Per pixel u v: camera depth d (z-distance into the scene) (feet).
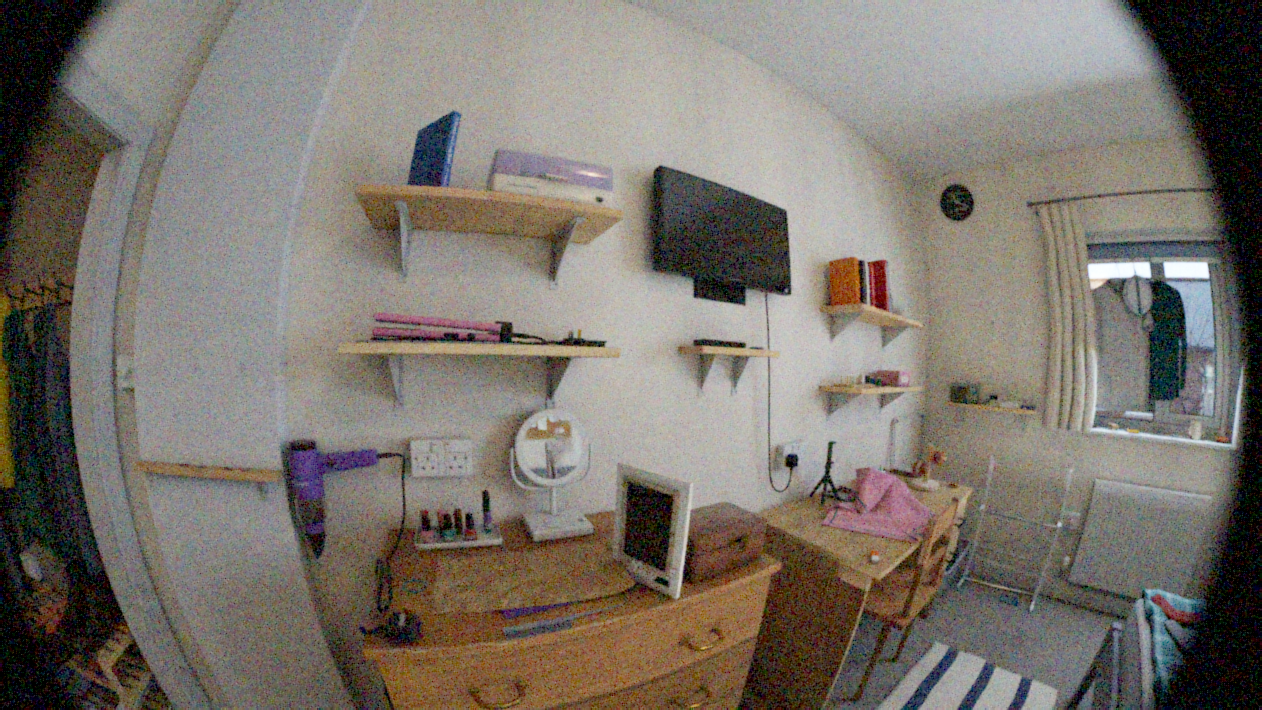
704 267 3.441
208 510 1.740
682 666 2.067
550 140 2.997
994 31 1.672
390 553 2.161
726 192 3.533
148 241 1.338
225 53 1.321
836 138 4.875
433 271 2.692
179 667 1.283
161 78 0.949
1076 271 2.966
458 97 2.607
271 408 2.034
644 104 3.366
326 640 2.171
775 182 4.185
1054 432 3.753
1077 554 2.736
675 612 1.994
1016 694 1.792
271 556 1.996
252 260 1.885
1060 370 3.496
